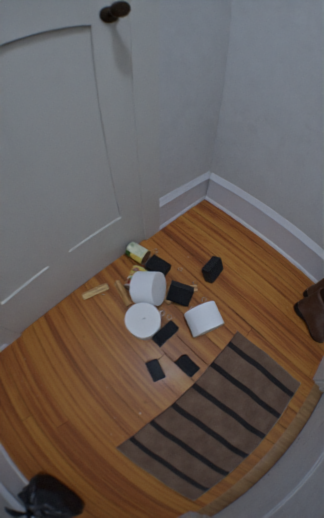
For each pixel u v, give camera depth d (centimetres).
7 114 22.5
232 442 41.0
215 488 27.2
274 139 61.5
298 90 38.6
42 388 51.9
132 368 61.2
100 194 58.9
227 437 42.7
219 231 101.0
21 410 43.3
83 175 49.4
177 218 106.3
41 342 63.9
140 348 66.0
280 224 83.5
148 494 26.5
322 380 46.0
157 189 76.9
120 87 36.2
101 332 69.1
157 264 83.2
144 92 41.2
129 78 35.5
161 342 60.9
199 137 75.9
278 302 75.9
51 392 51.7
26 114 25.9
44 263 57.6
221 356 62.8
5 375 51.3
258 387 54.1
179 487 28.8
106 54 26.3
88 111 36.6
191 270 86.6
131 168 60.1
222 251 93.1
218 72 52.4
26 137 29.8
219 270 81.9
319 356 57.6
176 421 48.2
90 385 55.9
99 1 12.0
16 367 54.9
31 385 51.6
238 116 66.8
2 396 44.5
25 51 14.3
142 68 34.5
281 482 17.5
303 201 67.5
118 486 28.4
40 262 55.9
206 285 82.1
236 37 36.6
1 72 14.3
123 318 73.0
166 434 45.0
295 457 25.4
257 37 31.4
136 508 20.3
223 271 86.3
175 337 68.8
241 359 61.6
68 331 68.2
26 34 10.7
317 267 76.0
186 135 69.4
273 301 76.4
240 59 44.7
